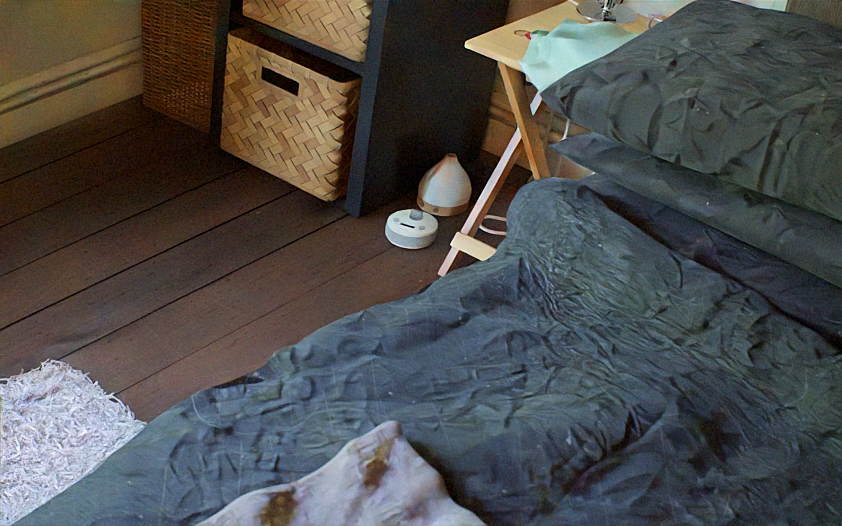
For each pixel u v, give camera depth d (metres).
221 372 2.485
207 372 2.481
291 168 2.935
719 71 1.763
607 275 1.692
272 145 2.939
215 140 3.094
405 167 2.960
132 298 2.637
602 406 1.535
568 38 2.476
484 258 2.742
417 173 3.011
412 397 1.545
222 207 2.927
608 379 1.584
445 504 1.373
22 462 2.181
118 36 3.156
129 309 2.608
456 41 2.840
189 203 2.928
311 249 2.832
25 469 2.167
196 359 2.508
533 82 2.400
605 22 2.535
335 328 1.628
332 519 1.343
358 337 1.619
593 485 1.458
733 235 1.793
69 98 3.114
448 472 1.430
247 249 2.809
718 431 1.543
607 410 1.529
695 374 1.612
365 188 2.885
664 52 1.815
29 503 2.103
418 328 1.642
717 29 1.879
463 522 1.342
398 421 1.493
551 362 1.621
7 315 2.553
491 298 1.716
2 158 3.004
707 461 1.500
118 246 2.774
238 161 3.087
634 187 1.858
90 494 1.391
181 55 3.078
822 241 1.718
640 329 1.672
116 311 2.599
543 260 1.772
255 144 2.974
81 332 2.536
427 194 2.945
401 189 2.997
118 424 2.257
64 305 2.597
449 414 1.518
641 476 1.468
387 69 2.707
